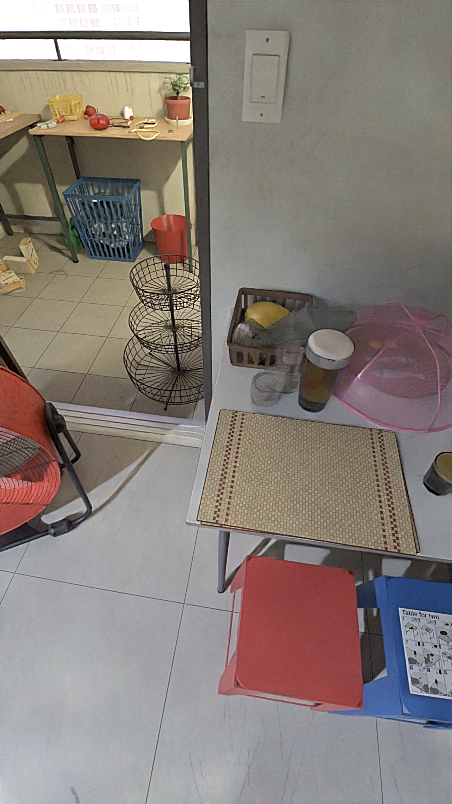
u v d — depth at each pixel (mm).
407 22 503
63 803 825
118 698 962
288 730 924
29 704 947
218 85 595
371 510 572
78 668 1004
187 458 1469
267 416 695
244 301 898
